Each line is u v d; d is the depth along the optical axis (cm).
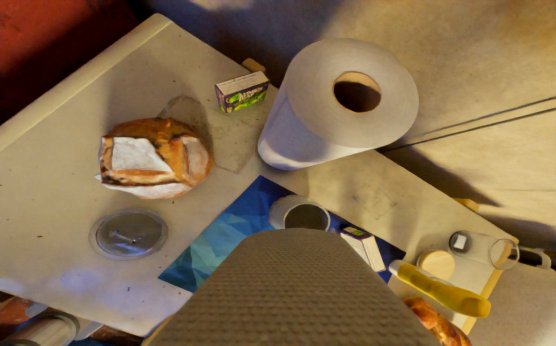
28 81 39.6
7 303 95.1
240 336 6.4
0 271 27.9
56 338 56.2
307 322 7.0
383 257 41.7
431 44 27.4
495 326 48.8
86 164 30.7
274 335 6.4
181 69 34.5
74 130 30.5
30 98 41.9
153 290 32.1
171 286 32.7
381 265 33.3
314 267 11.5
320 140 15.3
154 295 32.1
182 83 34.4
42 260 29.0
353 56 15.7
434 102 36.0
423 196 45.0
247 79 29.7
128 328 31.3
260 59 48.2
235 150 35.9
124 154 25.5
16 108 40.4
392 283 42.0
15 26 32.4
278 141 21.8
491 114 32.9
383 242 41.9
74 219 30.1
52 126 29.9
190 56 34.9
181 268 33.0
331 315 7.3
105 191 31.1
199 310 7.8
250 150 36.5
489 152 40.9
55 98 30.1
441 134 42.7
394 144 54.9
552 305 44.6
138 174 25.9
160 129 26.9
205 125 34.9
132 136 25.6
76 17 37.4
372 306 7.7
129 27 47.3
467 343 39.1
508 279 53.1
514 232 70.8
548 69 23.9
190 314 7.6
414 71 32.3
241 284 9.7
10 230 28.3
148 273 32.0
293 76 14.5
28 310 79.2
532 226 60.7
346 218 40.3
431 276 34.2
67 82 30.5
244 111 36.6
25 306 97.8
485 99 31.0
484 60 26.2
